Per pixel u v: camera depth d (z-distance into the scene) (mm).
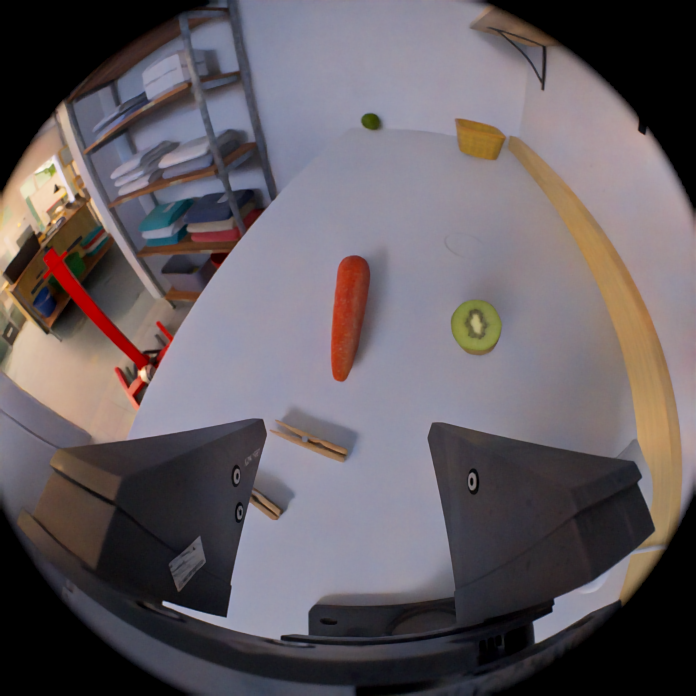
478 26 279
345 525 204
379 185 506
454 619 122
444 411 251
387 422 251
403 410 256
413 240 392
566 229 414
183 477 54
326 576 179
